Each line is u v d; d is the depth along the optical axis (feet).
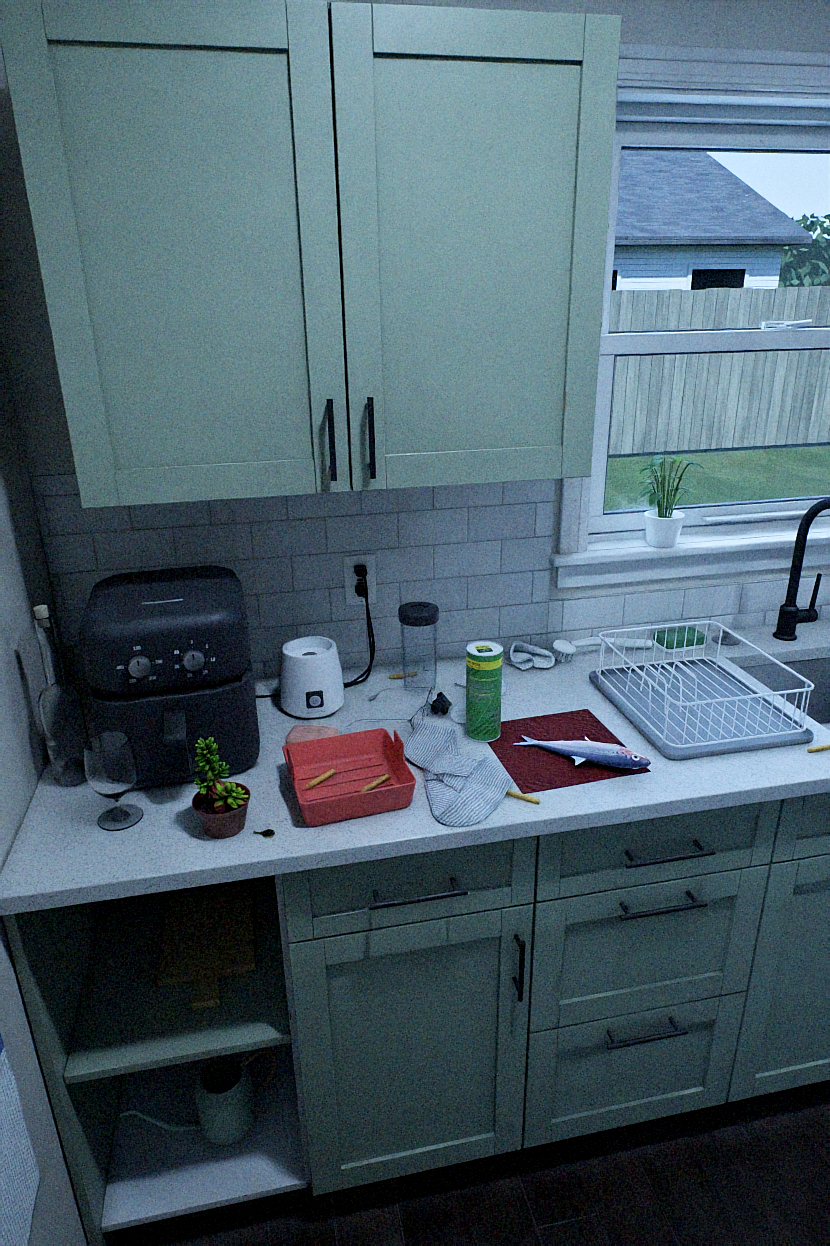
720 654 5.959
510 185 3.941
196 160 3.631
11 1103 3.018
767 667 6.027
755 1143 5.485
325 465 4.228
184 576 4.703
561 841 4.271
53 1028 4.170
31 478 4.930
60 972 4.387
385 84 3.676
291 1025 4.441
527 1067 4.872
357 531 5.484
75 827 4.095
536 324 4.214
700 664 5.626
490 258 4.046
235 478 4.157
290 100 3.622
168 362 3.913
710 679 5.549
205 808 3.984
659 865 4.483
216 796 3.933
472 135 3.826
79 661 5.413
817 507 5.698
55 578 5.180
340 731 4.976
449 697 5.382
